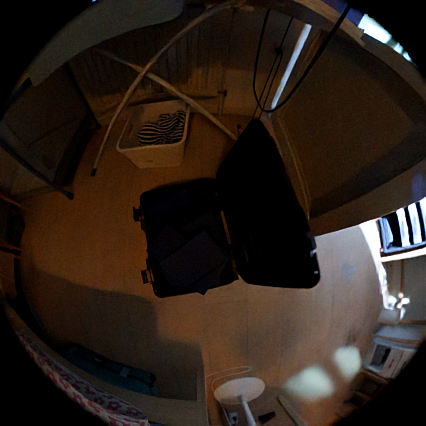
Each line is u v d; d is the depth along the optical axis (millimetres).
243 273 524
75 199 612
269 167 411
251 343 516
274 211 415
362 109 275
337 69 294
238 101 841
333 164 496
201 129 854
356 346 480
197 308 554
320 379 392
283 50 436
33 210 504
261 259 486
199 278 466
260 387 387
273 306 588
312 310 591
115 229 608
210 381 410
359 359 414
